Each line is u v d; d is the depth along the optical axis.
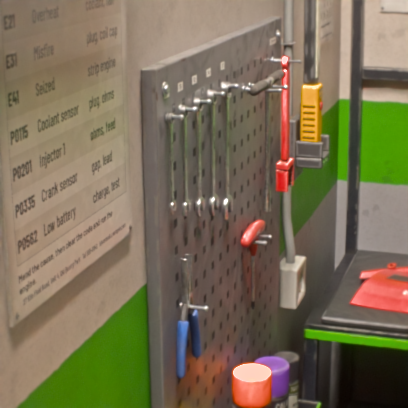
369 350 2.598
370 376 2.618
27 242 0.916
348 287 2.232
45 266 0.956
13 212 0.886
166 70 1.185
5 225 0.874
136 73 1.151
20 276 0.908
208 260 1.412
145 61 1.175
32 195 0.919
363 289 2.152
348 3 2.359
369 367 2.612
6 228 0.875
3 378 0.898
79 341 1.057
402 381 2.592
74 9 0.969
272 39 1.660
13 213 0.886
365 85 2.403
